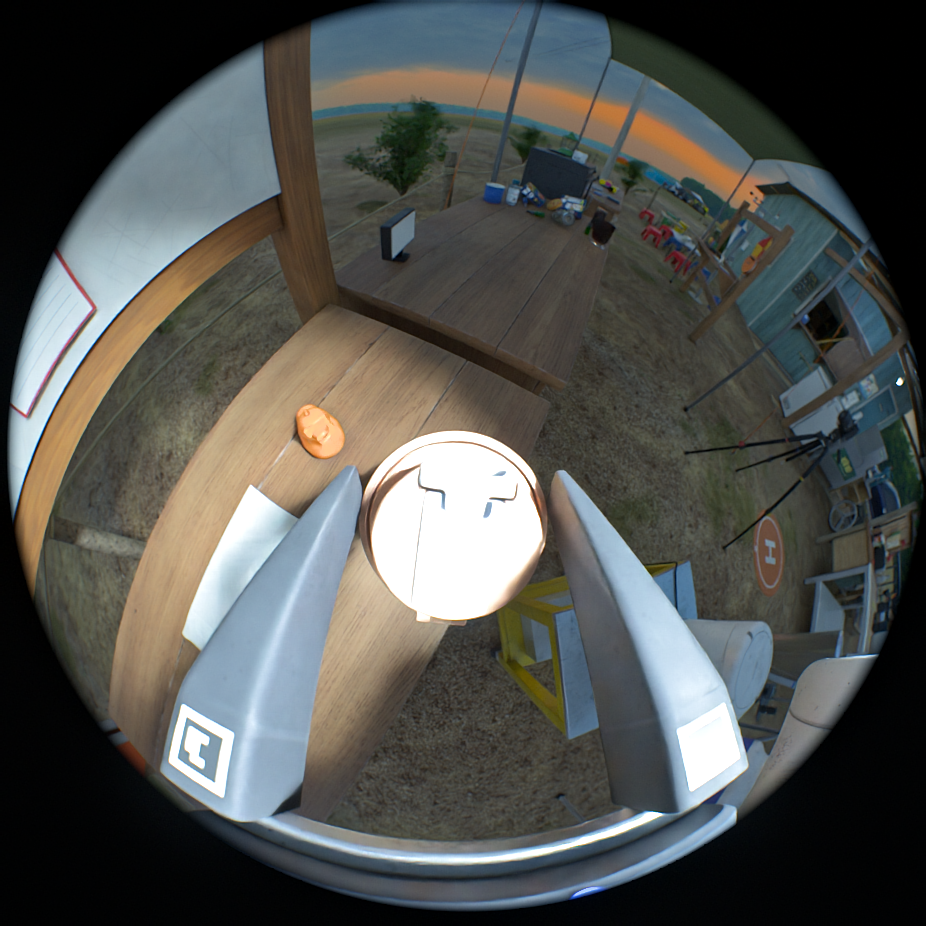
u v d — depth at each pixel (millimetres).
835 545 1203
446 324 564
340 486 83
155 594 255
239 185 193
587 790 654
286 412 434
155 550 286
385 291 584
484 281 648
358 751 241
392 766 680
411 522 80
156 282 179
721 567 1254
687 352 2030
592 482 1340
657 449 1472
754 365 2457
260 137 154
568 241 868
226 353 1319
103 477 824
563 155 963
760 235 2522
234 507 356
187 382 1200
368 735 258
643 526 1287
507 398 508
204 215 180
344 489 83
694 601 490
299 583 52
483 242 745
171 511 322
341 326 524
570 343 600
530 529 83
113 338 150
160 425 1064
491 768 726
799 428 1992
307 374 468
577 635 442
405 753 723
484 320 584
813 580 1173
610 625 51
